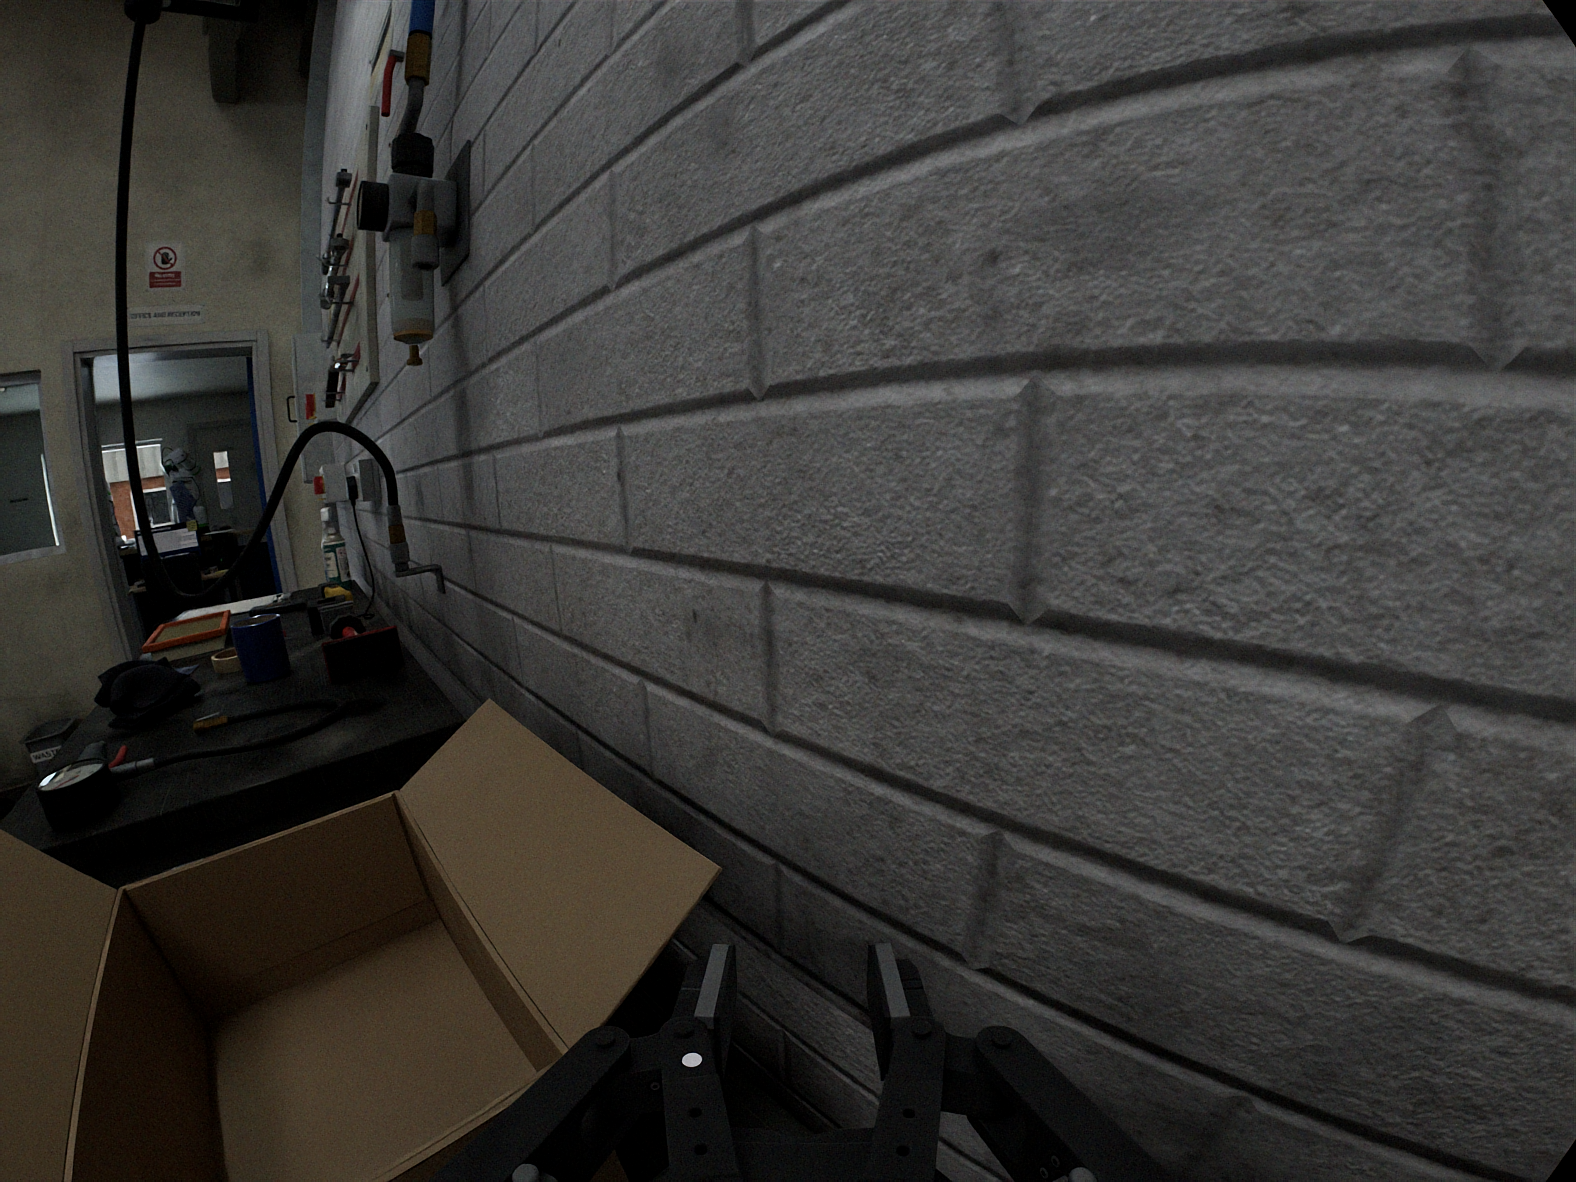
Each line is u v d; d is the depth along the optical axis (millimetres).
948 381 162
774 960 297
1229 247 100
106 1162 103
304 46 1806
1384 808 94
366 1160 209
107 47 1238
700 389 244
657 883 249
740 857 297
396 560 631
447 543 626
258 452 2458
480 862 299
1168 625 130
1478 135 54
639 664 331
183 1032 227
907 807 206
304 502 2527
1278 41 75
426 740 571
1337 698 101
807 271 190
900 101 147
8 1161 68
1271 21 74
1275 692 112
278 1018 287
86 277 1523
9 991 119
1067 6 104
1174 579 127
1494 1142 62
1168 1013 139
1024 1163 81
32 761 1575
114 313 1660
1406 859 90
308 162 1670
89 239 1486
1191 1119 133
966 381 158
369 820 366
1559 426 58
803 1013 288
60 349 1511
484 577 532
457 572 612
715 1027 120
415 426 671
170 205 1717
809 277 190
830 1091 288
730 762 284
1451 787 82
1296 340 95
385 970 351
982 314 149
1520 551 68
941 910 203
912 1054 103
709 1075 95
